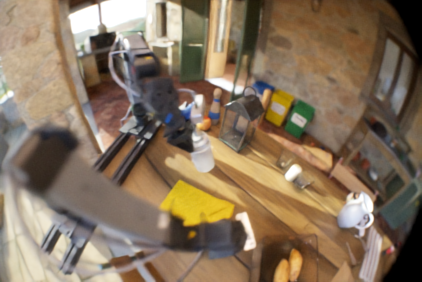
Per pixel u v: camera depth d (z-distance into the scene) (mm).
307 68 1569
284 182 516
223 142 700
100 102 2608
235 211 439
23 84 369
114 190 154
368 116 880
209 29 2730
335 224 307
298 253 252
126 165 534
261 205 455
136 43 361
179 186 513
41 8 238
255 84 2151
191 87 3154
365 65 710
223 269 288
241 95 2603
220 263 304
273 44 1843
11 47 227
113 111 2328
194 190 501
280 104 1937
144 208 178
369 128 732
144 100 305
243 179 541
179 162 607
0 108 1607
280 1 1294
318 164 1463
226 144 688
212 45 3029
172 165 594
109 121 2098
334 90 1324
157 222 181
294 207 420
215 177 551
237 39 6635
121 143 660
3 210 621
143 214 171
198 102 342
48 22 311
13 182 57
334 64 1161
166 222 192
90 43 2872
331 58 1160
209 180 541
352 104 1120
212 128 793
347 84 1098
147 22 4368
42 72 423
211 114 764
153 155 633
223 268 291
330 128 1575
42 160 97
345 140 1368
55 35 398
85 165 131
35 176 85
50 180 98
